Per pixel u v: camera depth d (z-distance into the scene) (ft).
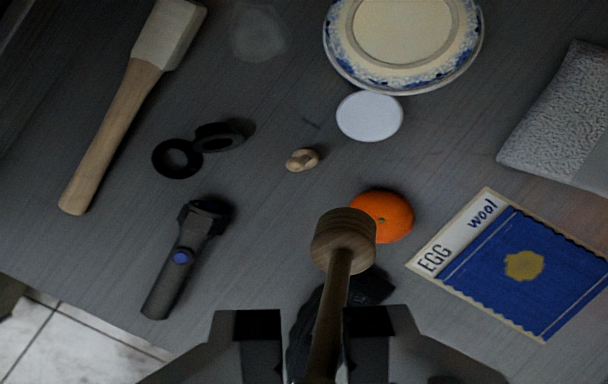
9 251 1.835
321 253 0.657
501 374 0.372
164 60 1.599
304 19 1.665
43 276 1.839
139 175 1.768
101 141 1.684
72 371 5.109
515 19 1.624
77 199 1.745
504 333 1.758
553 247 1.681
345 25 1.323
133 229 1.795
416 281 1.754
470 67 1.652
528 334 1.747
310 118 1.705
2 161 1.793
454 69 1.374
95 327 5.031
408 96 1.676
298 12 1.664
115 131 1.671
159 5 1.558
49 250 1.825
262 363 0.435
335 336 0.484
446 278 1.716
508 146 1.641
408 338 0.422
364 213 0.716
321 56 1.677
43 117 1.763
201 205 1.680
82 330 5.045
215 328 0.444
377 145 1.703
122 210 1.788
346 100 1.615
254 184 1.746
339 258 0.622
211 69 1.705
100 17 1.707
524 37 1.629
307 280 1.778
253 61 1.693
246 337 0.431
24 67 1.542
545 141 1.614
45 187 1.795
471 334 1.766
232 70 1.701
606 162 1.602
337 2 1.353
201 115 1.727
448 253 1.728
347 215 0.699
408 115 1.684
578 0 1.605
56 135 1.769
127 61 1.720
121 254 1.809
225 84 1.709
